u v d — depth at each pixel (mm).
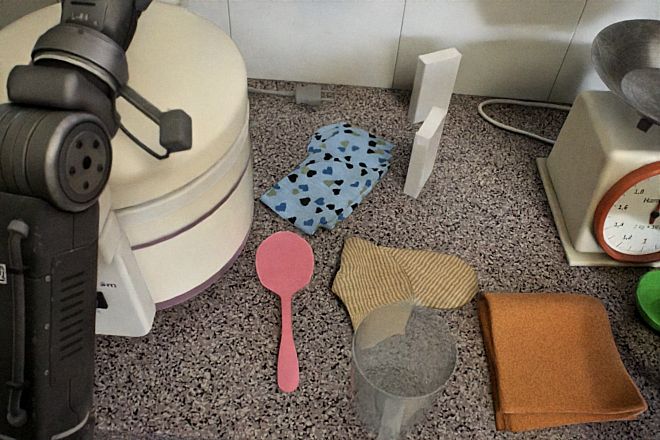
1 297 397
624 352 697
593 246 762
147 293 614
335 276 742
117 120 421
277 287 721
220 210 608
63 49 398
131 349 668
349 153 860
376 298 716
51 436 418
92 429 470
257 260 742
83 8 418
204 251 624
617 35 719
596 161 711
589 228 745
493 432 631
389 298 711
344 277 718
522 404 634
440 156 880
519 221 812
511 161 882
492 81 953
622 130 706
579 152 756
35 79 393
